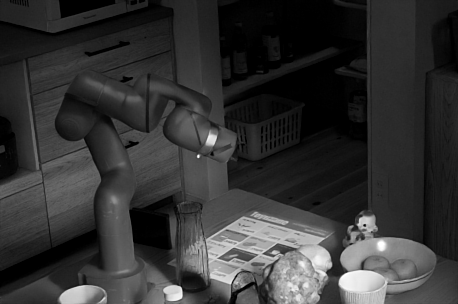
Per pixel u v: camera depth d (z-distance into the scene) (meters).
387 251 2.537
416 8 3.495
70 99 2.286
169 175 4.532
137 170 4.390
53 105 4.003
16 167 3.997
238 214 2.871
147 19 4.230
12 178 3.983
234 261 2.617
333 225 2.777
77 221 4.216
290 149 5.187
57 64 3.974
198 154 2.335
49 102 3.986
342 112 5.604
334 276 2.520
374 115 3.750
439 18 3.606
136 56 4.248
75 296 2.312
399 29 3.561
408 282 2.345
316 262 2.491
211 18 4.285
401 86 3.628
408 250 2.520
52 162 4.059
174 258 2.651
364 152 5.099
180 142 2.290
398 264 2.441
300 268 2.306
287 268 2.313
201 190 4.550
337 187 4.732
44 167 4.037
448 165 3.665
